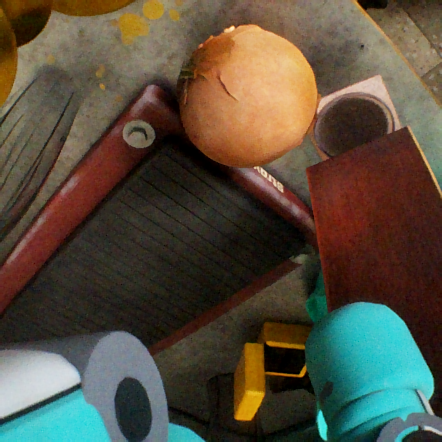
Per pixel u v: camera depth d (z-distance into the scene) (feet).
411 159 0.700
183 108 0.783
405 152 0.717
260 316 1.450
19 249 1.188
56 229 1.130
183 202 1.004
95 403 0.176
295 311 1.431
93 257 1.126
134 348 0.218
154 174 0.956
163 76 0.927
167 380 1.746
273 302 1.402
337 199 0.731
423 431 0.262
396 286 0.570
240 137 0.737
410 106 0.951
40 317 1.311
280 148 0.772
